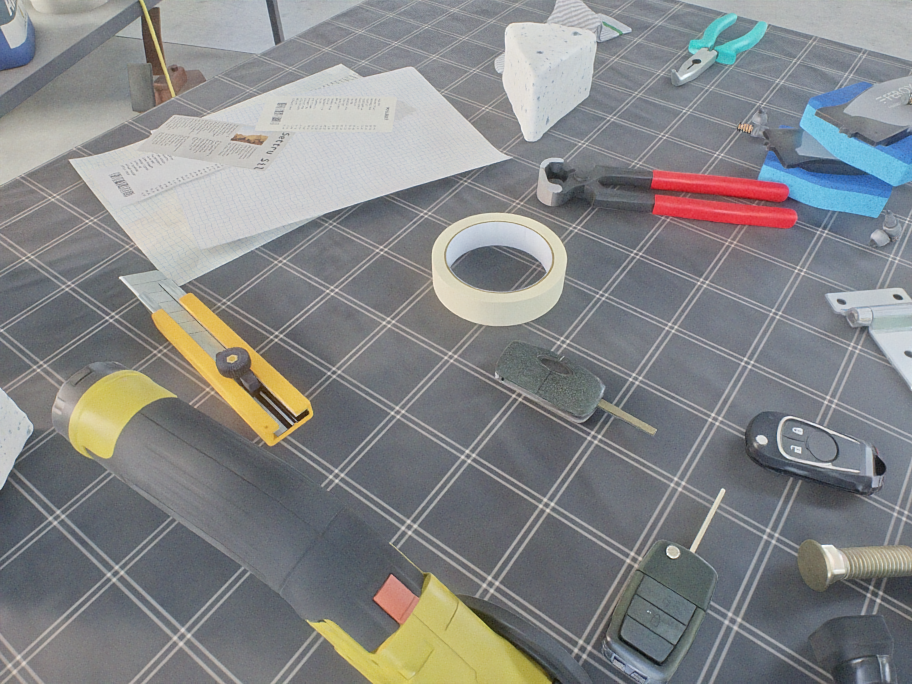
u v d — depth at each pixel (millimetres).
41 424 424
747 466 402
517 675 257
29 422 410
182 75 1983
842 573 339
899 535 373
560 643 335
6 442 390
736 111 672
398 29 799
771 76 720
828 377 447
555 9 769
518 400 435
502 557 365
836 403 433
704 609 332
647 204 549
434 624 247
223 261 525
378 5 845
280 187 588
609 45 769
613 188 587
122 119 1891
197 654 333
